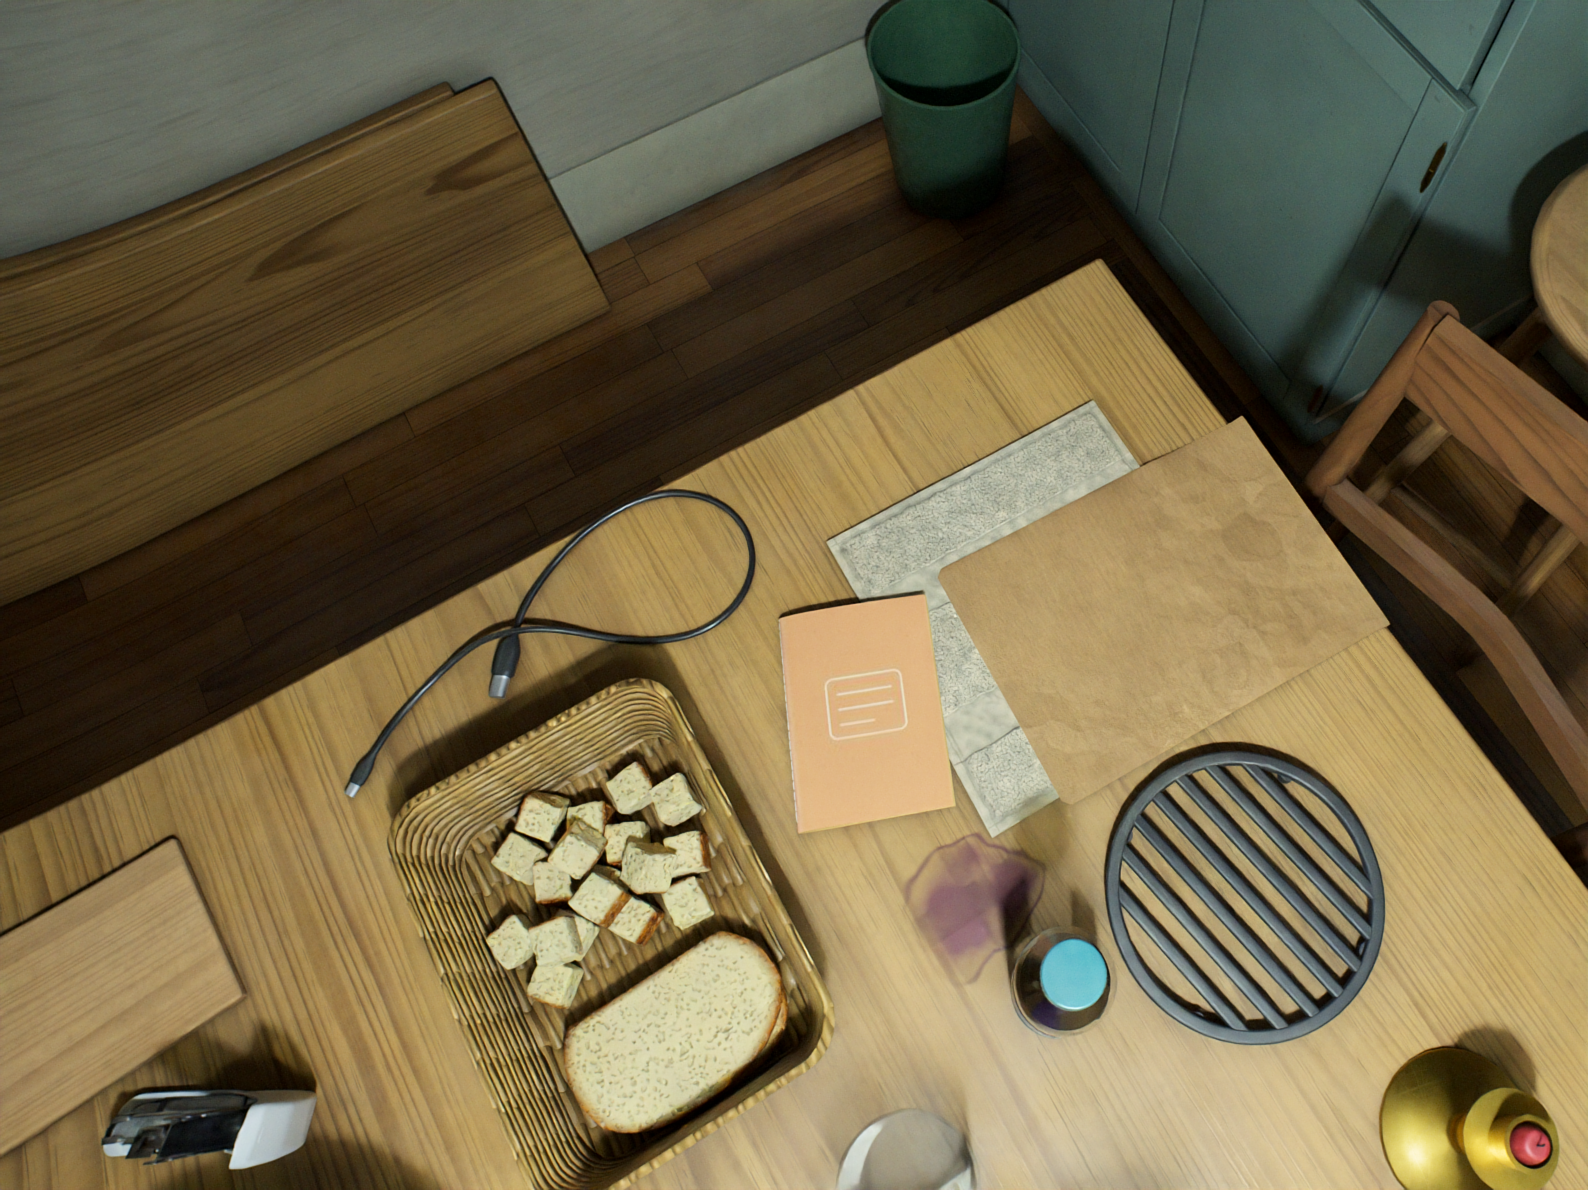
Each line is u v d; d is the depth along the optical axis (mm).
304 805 793
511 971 748
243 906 767
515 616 849
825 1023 681
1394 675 847
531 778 770
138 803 791
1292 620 859
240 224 1423
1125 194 1796
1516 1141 626
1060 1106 734
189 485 1627
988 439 913
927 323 1829
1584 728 1605
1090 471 900
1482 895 789
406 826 723
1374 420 928
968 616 850
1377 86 1195
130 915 755
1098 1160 723
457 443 1730
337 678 828
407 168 1491
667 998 724
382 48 1411
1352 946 775
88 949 747
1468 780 819
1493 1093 661
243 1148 621
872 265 1868
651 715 783
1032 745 815
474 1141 717
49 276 1363
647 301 1832
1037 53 1832
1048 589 860
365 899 771
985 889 783
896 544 872
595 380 1776
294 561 1653
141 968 743
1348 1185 720
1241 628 852
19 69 1237
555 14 1509
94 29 1235
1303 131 1340
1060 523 880
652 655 840
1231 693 833
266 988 748
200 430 1579
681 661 838
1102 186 1923
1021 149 1964
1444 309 839
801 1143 723
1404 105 1175
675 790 773
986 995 758
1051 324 955
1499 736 1598
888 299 1844
